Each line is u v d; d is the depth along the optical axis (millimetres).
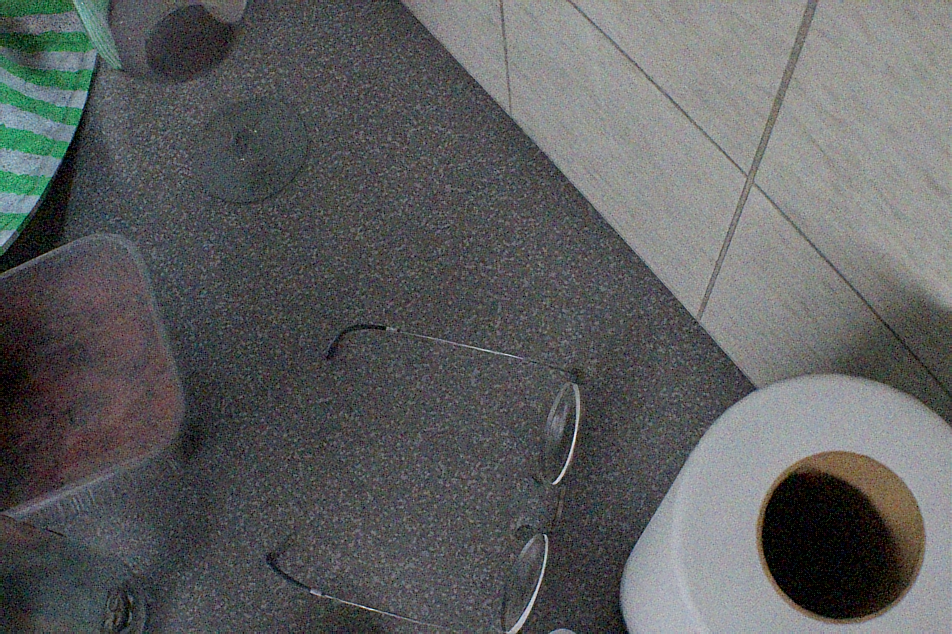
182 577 485
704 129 367
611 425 494
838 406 261
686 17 325
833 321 375
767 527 376
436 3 533
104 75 586
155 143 566
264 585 481
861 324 357
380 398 507
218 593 481
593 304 514
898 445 257
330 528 488
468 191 540
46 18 600
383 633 470
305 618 475
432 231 534
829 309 372
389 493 491
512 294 520
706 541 253
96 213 555
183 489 499
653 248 495
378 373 511
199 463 503
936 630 241
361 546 484
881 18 241
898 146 270
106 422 514
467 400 503
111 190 559
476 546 480
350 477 495
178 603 481
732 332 475
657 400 496
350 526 487
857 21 251
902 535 263
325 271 532
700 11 315
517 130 550
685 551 253
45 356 529
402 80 566
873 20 245
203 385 517
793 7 271
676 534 255
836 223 328
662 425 492
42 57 589
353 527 487
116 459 507
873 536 288
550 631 464
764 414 262
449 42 558
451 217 536
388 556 481
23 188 529
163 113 573
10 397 523
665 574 272
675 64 353
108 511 499
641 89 391
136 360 524
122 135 570
